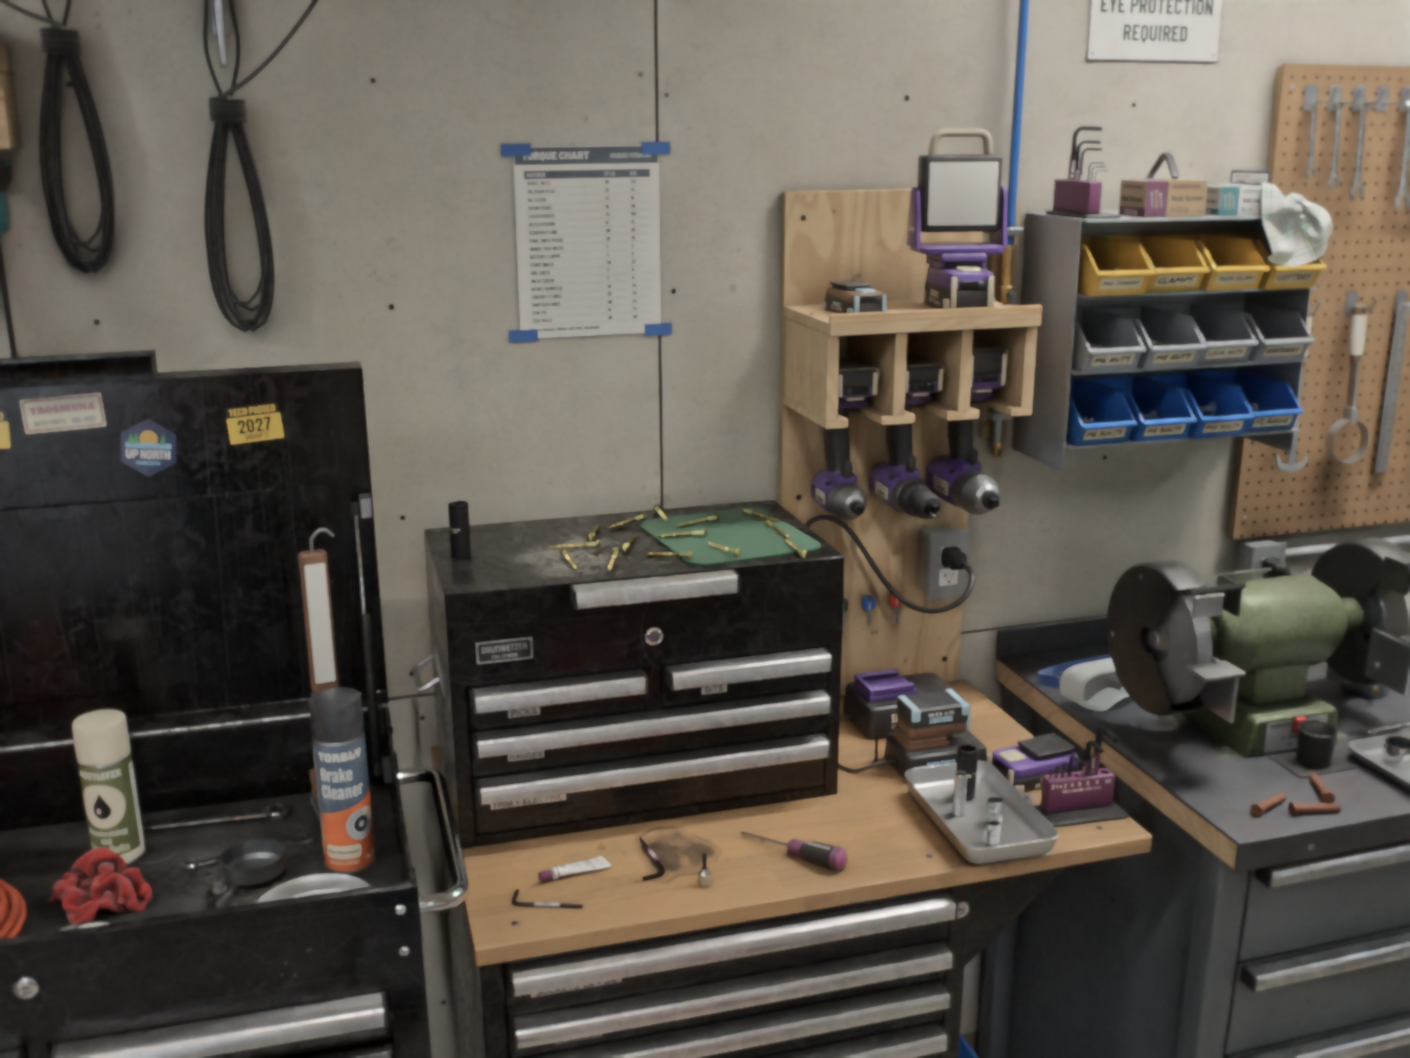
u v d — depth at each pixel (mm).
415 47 1878
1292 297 2241
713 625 1873
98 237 1834
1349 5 2263
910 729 2036
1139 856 2101
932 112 2113
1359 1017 2000
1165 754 2038
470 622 1772
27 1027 1423
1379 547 2071
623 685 1826
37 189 1796
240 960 1470
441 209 1950
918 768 2005
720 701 1912
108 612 1843
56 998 1423
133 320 1876
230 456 1830
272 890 1641
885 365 2021
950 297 2009
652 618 1845
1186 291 2118
